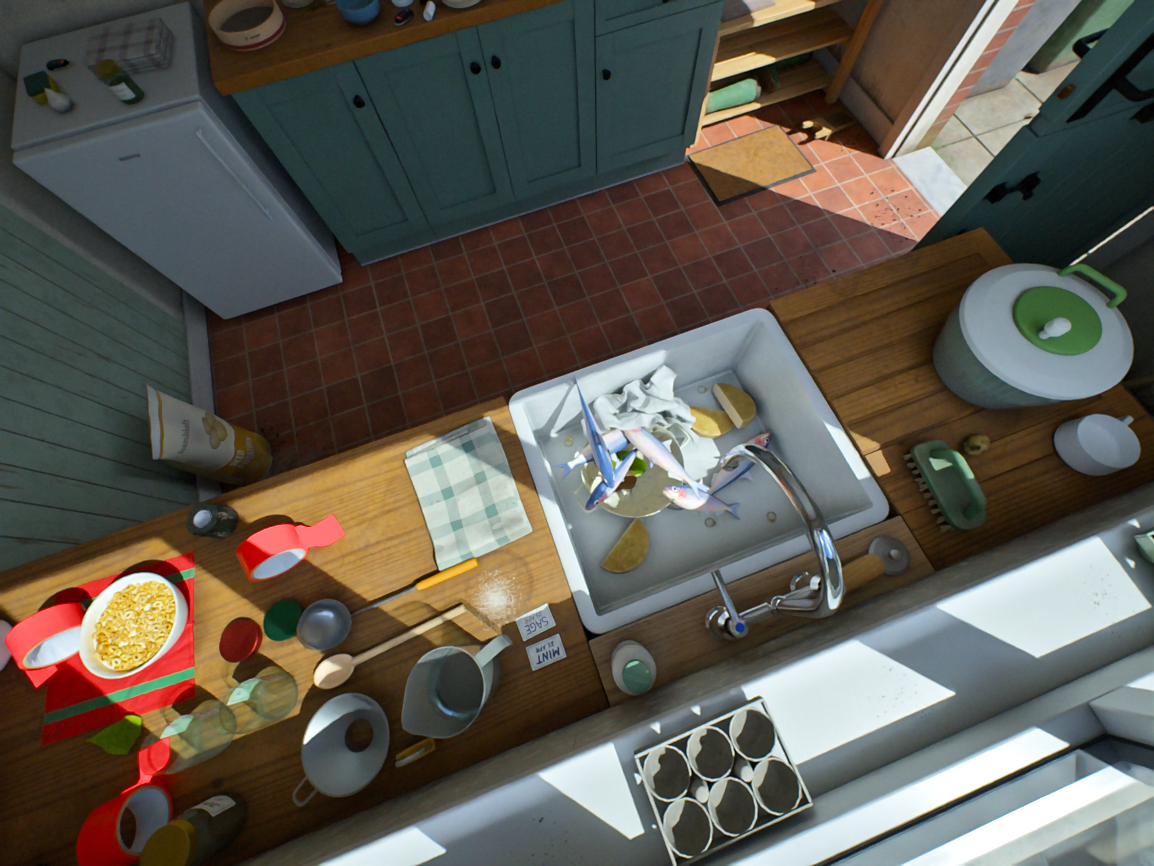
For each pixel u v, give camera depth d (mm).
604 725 651
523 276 2138
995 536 805
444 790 643
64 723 766
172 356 1851
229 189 1592
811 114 2416
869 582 788
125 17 1537
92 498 1337
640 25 1625
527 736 732
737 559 882
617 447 1024
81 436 1370
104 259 1699
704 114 2303
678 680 740
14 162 1327
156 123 1361
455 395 1942
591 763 523
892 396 903
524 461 890
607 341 2000
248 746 744
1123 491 822
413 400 1942
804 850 449
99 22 1549
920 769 477
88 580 847
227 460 1651
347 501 878
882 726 523
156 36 1413
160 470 1601
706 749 520
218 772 733
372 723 723
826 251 2113
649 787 486
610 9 1554
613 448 1018
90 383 1459
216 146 1465
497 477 873
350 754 712
